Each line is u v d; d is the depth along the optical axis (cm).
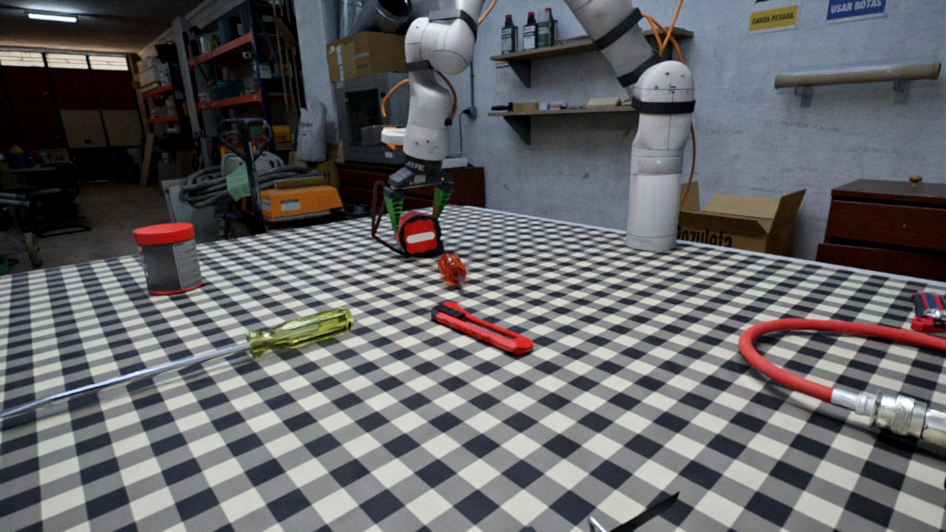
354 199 437.0
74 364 51.2
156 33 910.0
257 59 523.2
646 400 42.3
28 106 1037.7
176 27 802.2
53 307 68.2
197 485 33.4
